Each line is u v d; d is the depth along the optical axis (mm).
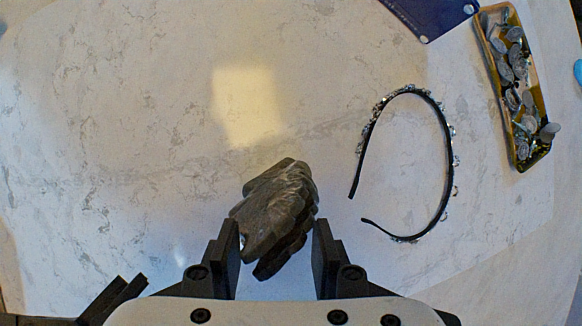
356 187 260
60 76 230
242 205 205
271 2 244
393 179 277
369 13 254
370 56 260
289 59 253
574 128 304
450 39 265
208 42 244
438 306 307
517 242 311
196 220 262
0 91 221
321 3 249
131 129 246
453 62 269
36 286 252
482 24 251
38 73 226
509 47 268
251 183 252
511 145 276
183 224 262
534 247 318
